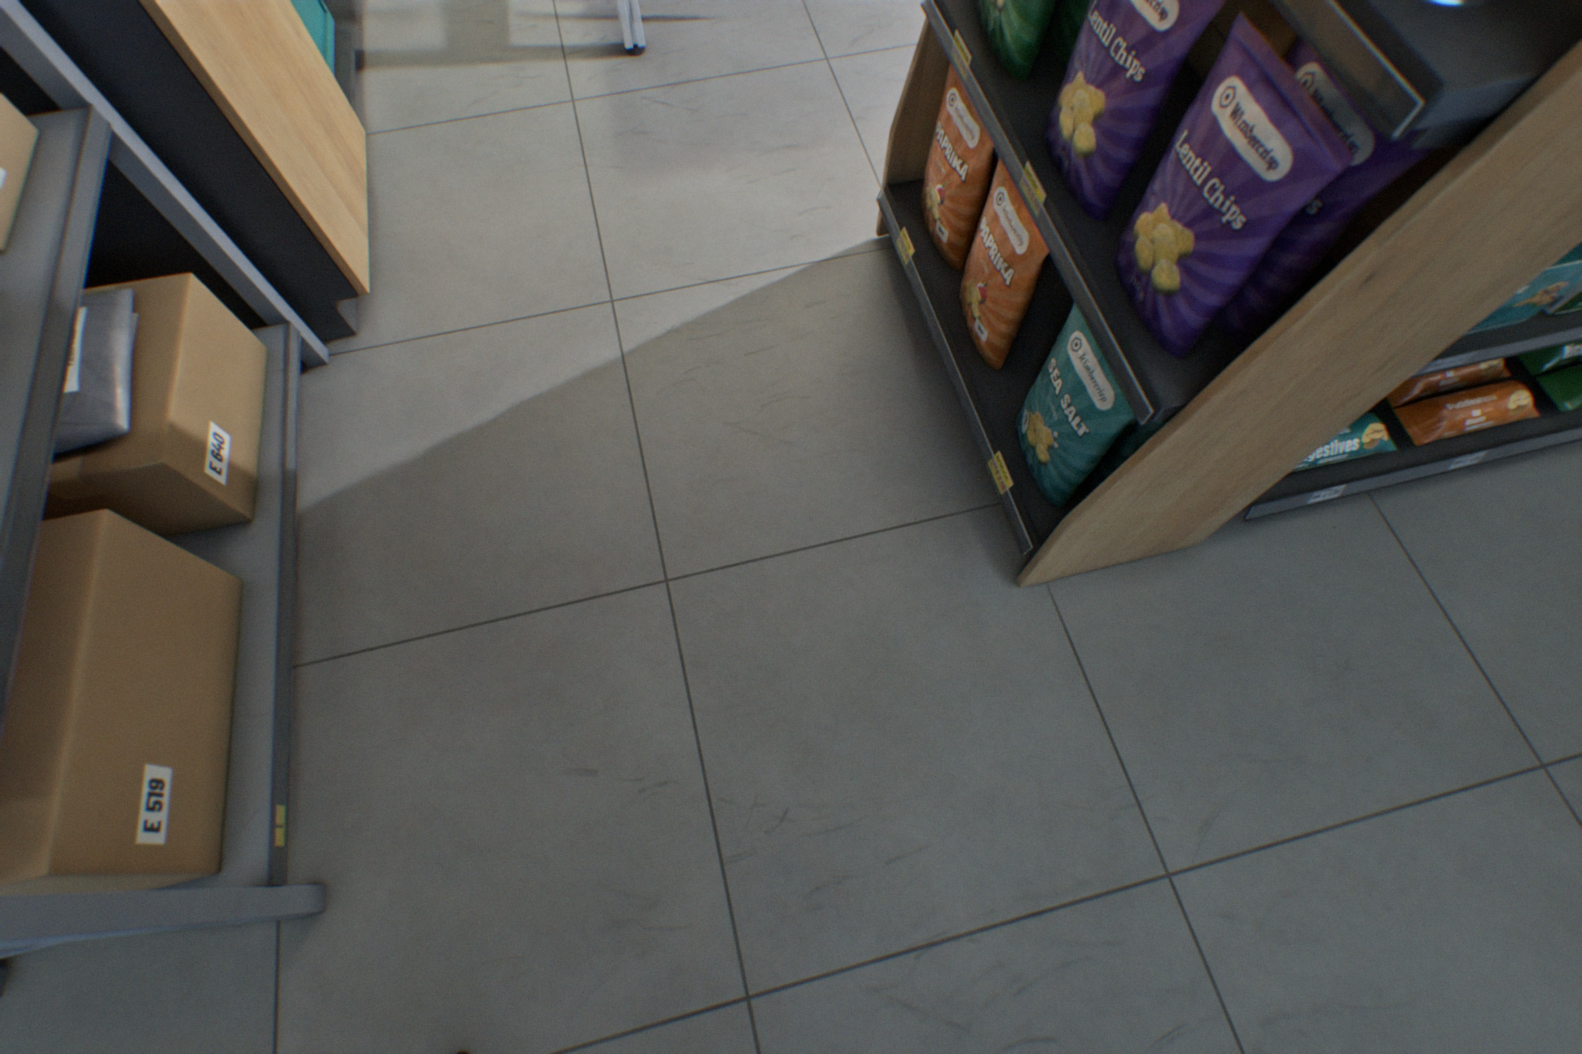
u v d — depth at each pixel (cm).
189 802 90.1
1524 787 108.2
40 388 75.2
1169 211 72.4
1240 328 78.7
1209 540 124.3
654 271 148.6
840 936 100.4
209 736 95.5
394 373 138.4
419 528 125.4
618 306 144.9
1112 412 90.8
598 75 173.0
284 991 97.8
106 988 98.0
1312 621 118.5
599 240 152.0
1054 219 88.6
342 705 113.2
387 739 111.1
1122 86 76.0
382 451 131.5
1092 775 108.9
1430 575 121.7
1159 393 77.8
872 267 148.9
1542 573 121.8
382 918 101.3
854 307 144.8
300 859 104.3
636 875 103.5
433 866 104.0
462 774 109.0
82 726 77.8
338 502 127.4
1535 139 49.3
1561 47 48.1
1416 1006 97.0
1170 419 82.4
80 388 97.2
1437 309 67.8
